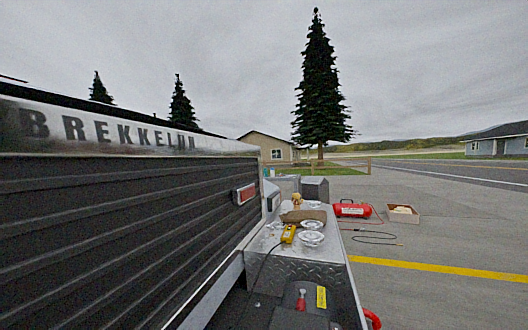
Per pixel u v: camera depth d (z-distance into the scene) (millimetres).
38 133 174
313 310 401
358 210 2416
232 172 596
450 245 1667
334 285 535
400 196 3675
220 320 524
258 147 818
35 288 179
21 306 167
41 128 176
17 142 162
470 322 910
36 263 175
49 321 187
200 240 426
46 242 187
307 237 626
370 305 1040
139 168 287
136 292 276
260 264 605
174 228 351
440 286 1163
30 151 169
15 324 167
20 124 164
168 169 334
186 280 376
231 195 584
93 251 225
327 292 471
